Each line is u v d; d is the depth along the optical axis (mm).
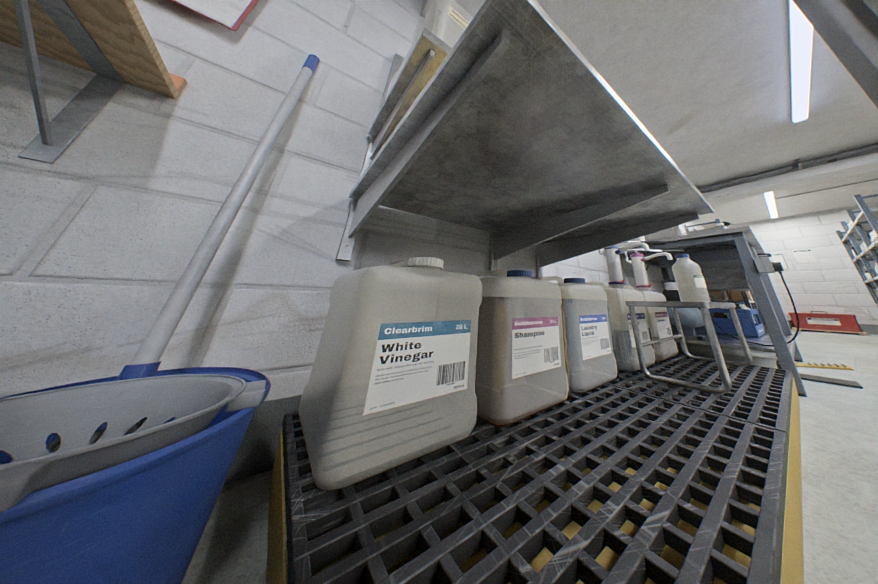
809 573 310
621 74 1576
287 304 550
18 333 354
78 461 174
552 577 209
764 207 3659
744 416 536
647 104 1809
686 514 283
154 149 487
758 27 1292
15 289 362
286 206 600
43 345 364
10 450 235
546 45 262
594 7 1220
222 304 490
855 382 1070
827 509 409
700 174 2768
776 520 270
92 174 433
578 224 711
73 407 270
